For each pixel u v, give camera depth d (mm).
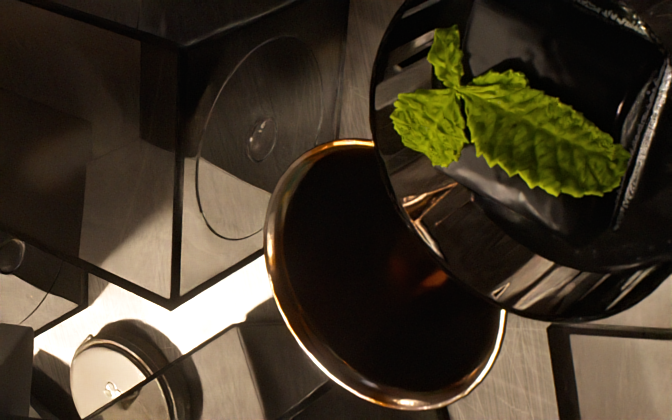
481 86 236
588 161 225
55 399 586
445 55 239
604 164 226
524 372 422
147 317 529
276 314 484
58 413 588
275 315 485
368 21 415
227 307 499
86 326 555
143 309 529
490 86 235
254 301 489
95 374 543
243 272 488
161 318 524
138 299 529
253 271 484
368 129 429
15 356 173
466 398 441
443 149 244
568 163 225
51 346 575
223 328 504
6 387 170
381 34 413
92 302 547
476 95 237
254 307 490
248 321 494
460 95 240
